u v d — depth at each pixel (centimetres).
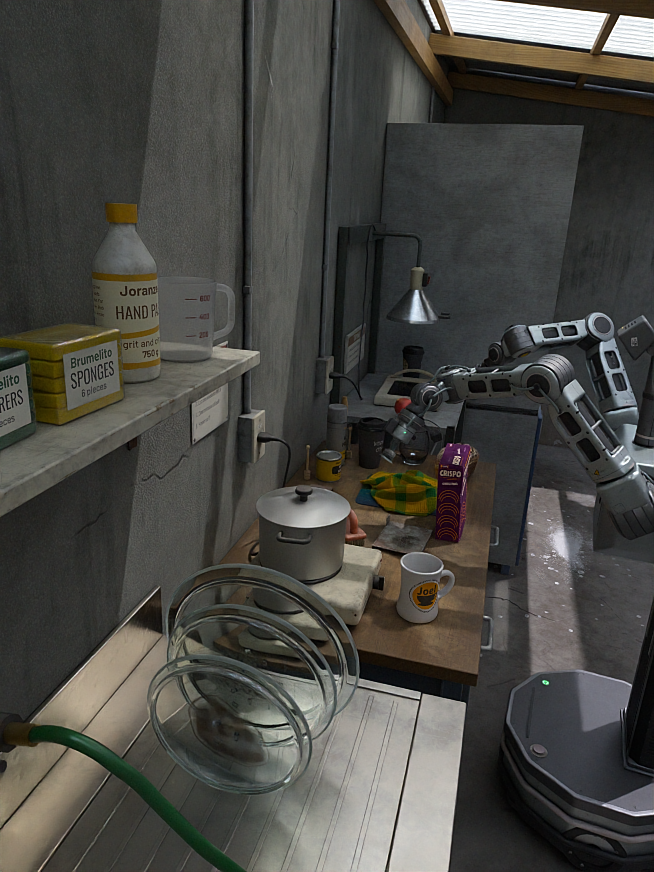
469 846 185.6
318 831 90.8
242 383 156.3
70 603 99.8
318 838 89.8
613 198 445.5
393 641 130.4
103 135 93.0
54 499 92.8
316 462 204.2
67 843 87.6
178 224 116.9
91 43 88.0
